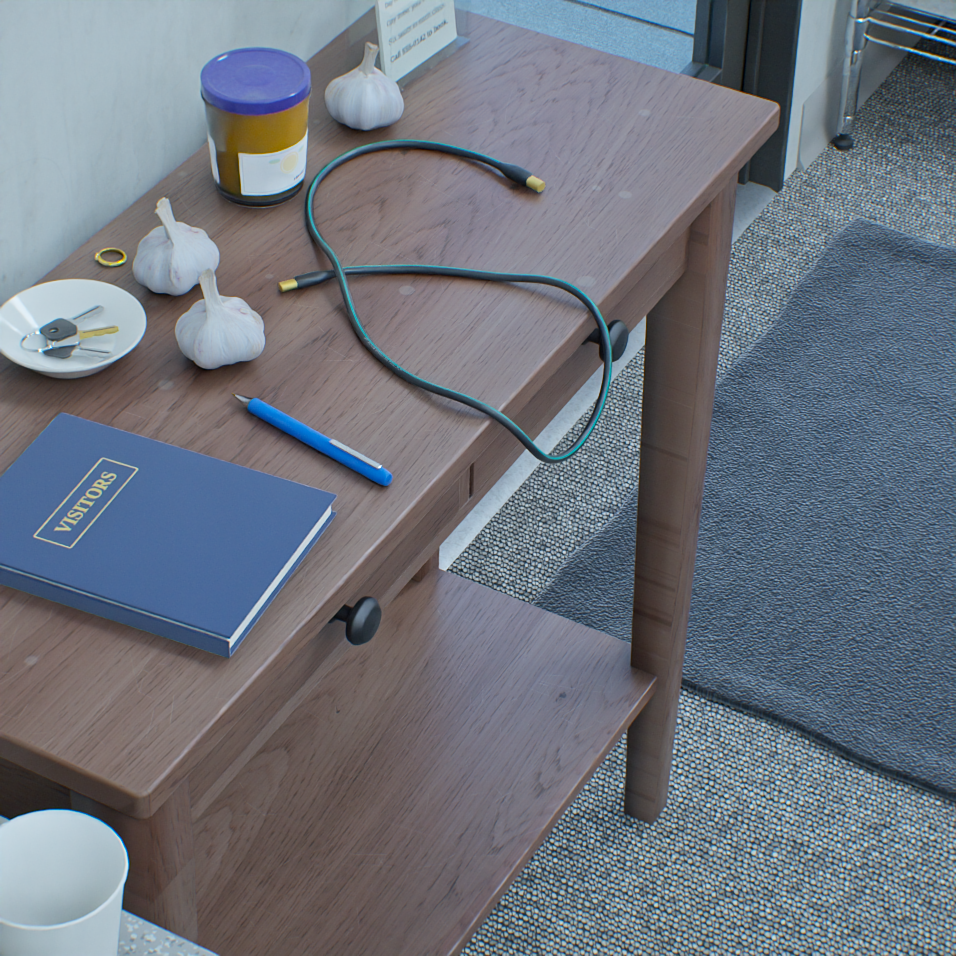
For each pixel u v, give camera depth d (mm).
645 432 2338
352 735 2441
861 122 3660
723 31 3327
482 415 1837
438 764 2414
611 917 2538
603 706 2475
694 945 2512
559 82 2184
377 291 1951
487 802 2378
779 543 2957
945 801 2662
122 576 1678
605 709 2472
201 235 1937
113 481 1751
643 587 2449
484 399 1852
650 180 2071
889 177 3553
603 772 2687
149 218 2021
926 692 2775
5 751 1598
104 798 1571
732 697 2759
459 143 2109
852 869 2589
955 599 2888
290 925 2263
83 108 2002
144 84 2067
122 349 1859
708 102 2163
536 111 2148
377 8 2130
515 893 2560
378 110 2095
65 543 1702
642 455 2356
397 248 1994
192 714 1606
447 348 1897
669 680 2513
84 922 1222
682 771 2690
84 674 1632
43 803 1683
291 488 1748
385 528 1743
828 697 2766
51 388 1855
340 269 1943
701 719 2748
